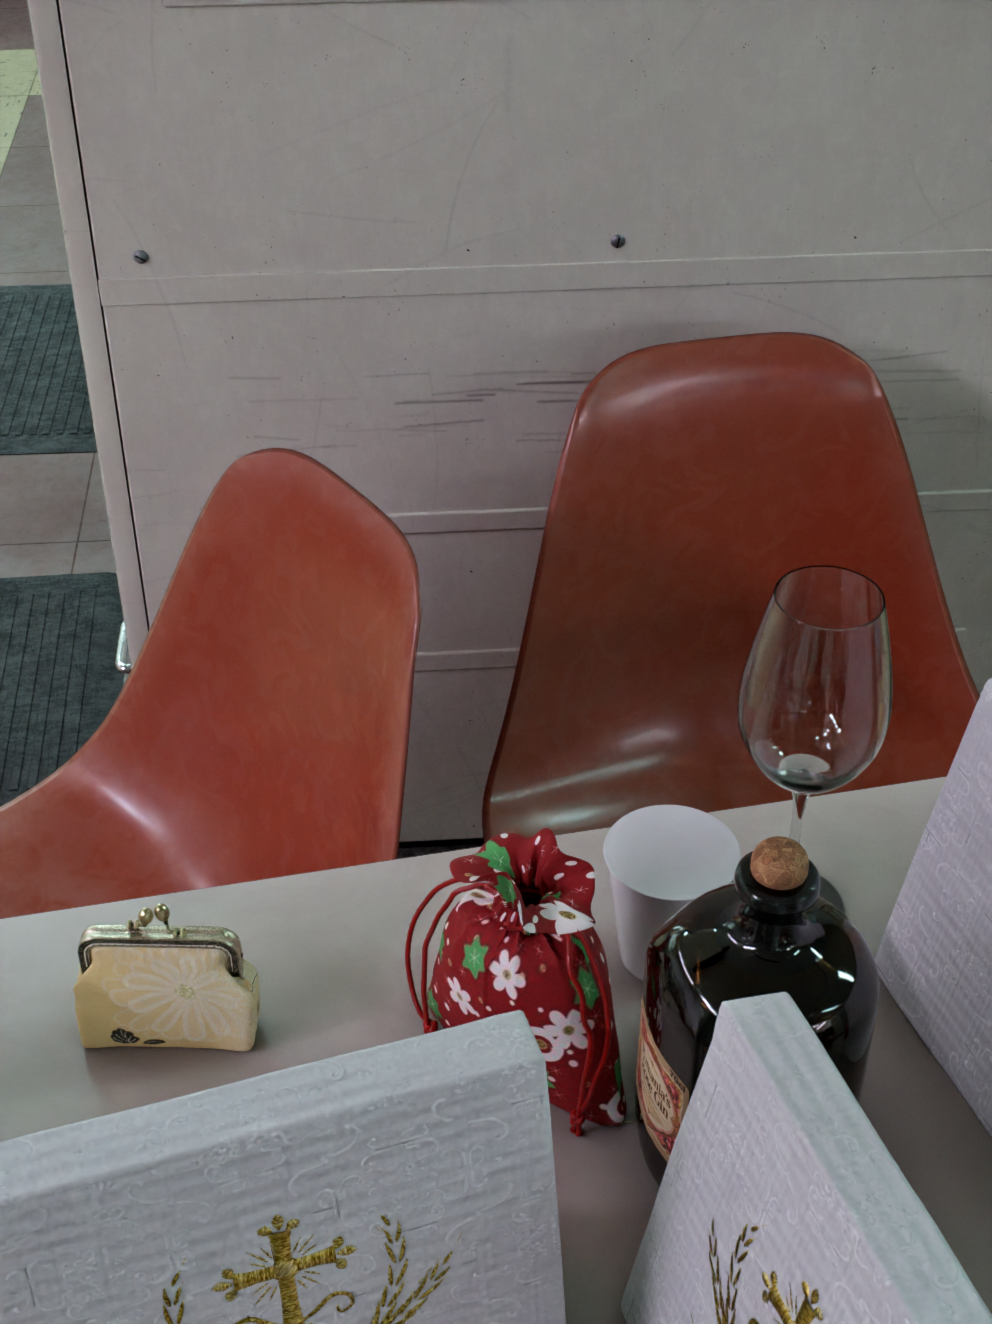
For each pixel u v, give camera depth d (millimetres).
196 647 1452
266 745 1432
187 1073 976
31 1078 973
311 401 1567
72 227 1455
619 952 1045
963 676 1582
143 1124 702
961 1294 643
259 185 1445
